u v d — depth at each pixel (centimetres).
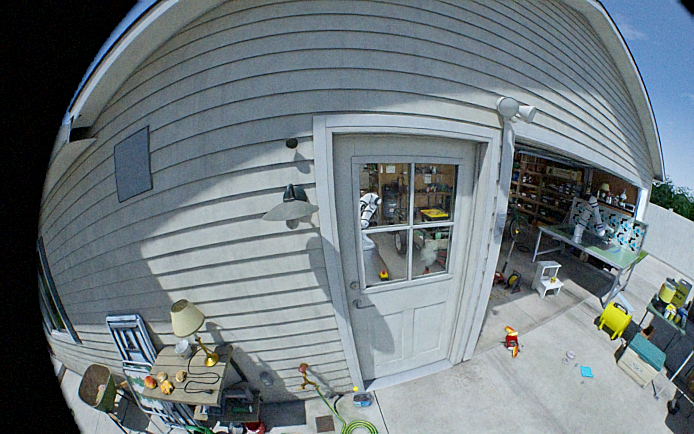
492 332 251.1
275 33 55.4
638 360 144.4
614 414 119.3
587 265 417.8
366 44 74.3
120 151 37.1
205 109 59.3
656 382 126.3
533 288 332.7
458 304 182.6
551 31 91.6
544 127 129.6
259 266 103.2
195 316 82.3
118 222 50.7
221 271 95.0
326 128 88.0
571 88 120.8
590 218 382.0
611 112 149.5
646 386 129.2
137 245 63.6
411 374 198.5
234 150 75.8
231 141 72.9
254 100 69.4
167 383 64.4
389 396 175.5
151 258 71.4
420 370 203.1
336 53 72.7
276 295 113.7
